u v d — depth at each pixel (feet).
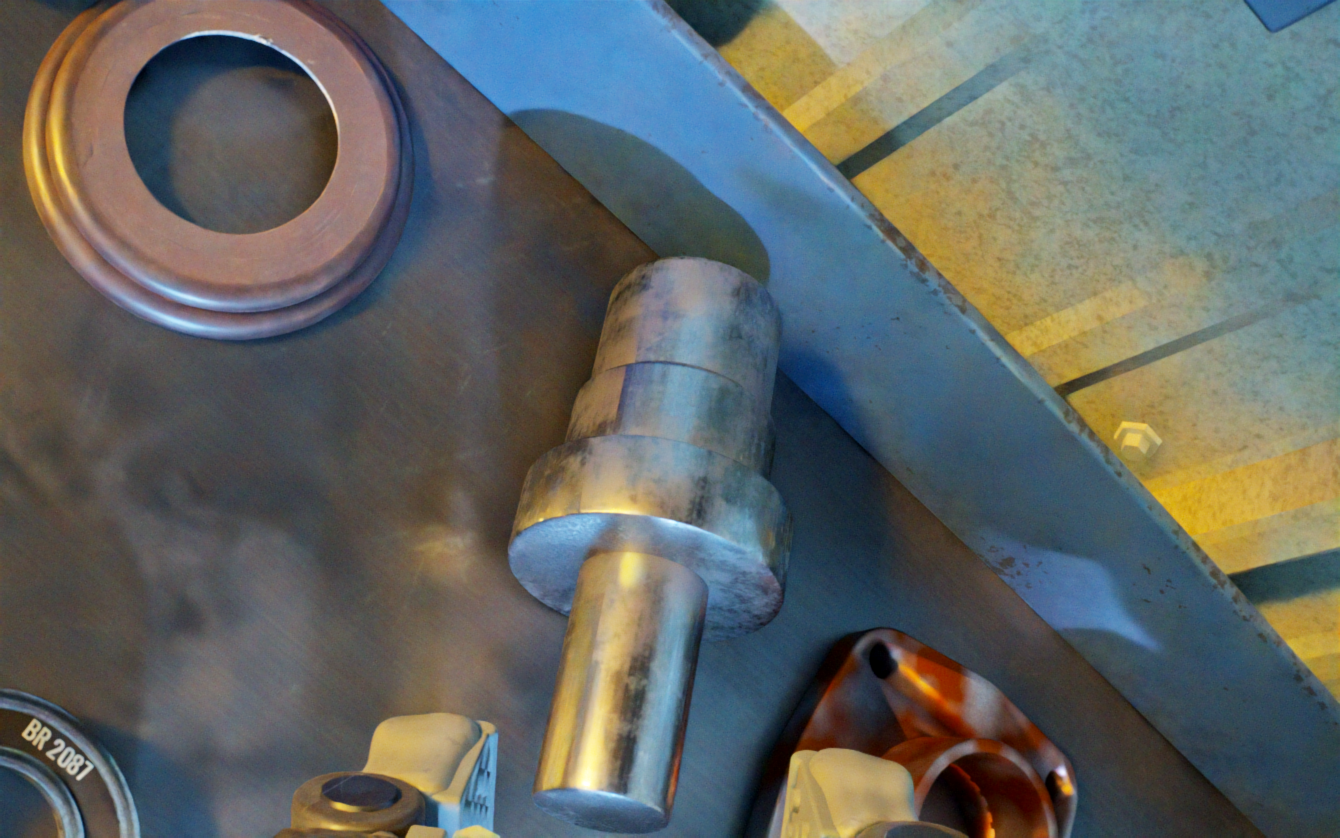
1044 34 1.033
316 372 1.045
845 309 1.165
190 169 1.030
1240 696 1.298
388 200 1.080
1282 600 1.414
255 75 1.079
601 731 0.901
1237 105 1.000
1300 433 1.221
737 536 0.945
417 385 1.087
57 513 0.913
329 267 1.038
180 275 0.973
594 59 1.083
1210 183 1.069
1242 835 1.465
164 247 0.972
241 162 1.054
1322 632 1.418
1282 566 1.373
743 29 1.201
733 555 0.954
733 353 1.055
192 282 0.977
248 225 1.045
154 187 1.011
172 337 0.990
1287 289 1.090
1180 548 1.177
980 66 1.087
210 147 1.043
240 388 1.009
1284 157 1.011
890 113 1.175
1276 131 0.998
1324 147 0.984
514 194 1.180
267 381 1.022
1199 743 1.401
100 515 0.930
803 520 1.250
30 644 0.880
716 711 1.151
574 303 1.183
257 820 0.931
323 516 1.018
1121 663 1.360
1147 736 1.418
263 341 1.028
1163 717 1.398
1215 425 1.273
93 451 0.938
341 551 1.019
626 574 0.966
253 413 1.010
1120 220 1.149
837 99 1.196
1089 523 1.216
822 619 1.232
